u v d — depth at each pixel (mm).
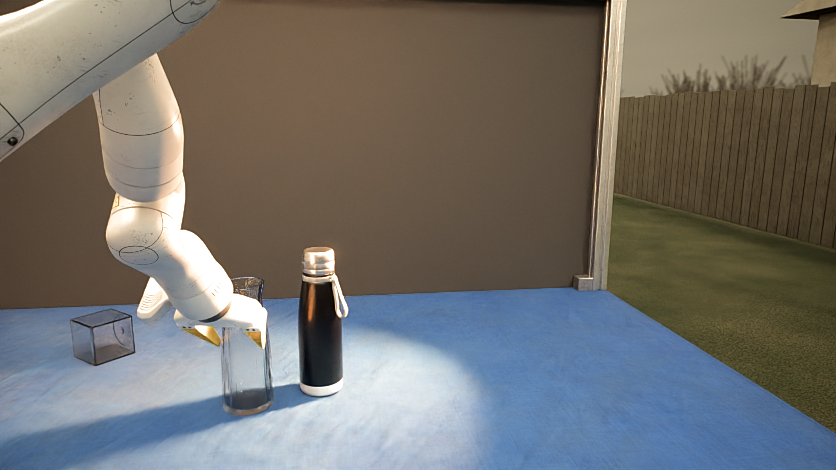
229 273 1442
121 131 494
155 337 1211
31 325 1275
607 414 909
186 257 645
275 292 1469
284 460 781
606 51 1452
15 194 1332
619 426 873
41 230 1356
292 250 1455
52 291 1385
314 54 1374
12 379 1014
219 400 944
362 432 852
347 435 843
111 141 504
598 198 1513
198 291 706
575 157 1522
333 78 1391
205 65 1342
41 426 862
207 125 1368
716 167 7314
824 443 831
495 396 965
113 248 594
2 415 892
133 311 1370
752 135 6693
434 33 1407
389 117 1429
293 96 1385
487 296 1505
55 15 327
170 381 1011
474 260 1534
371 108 1418
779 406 938
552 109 1488
